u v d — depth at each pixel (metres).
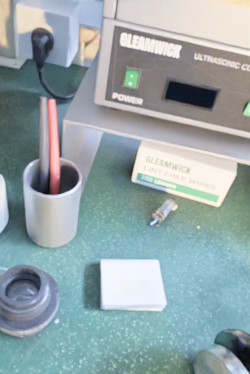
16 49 0.642
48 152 0.361
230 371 0.275
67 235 0.397
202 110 0.360
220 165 0.445
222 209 0.482
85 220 0.436
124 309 0.367
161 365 0.336
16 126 0.534
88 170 0.491
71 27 0.543
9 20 0.604
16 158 0.489
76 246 0.409
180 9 0.299
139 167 0.470
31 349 0.328
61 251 0.402
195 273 0.408
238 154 0.373
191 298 0.386
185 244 0.434
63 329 0.345
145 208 0.463
